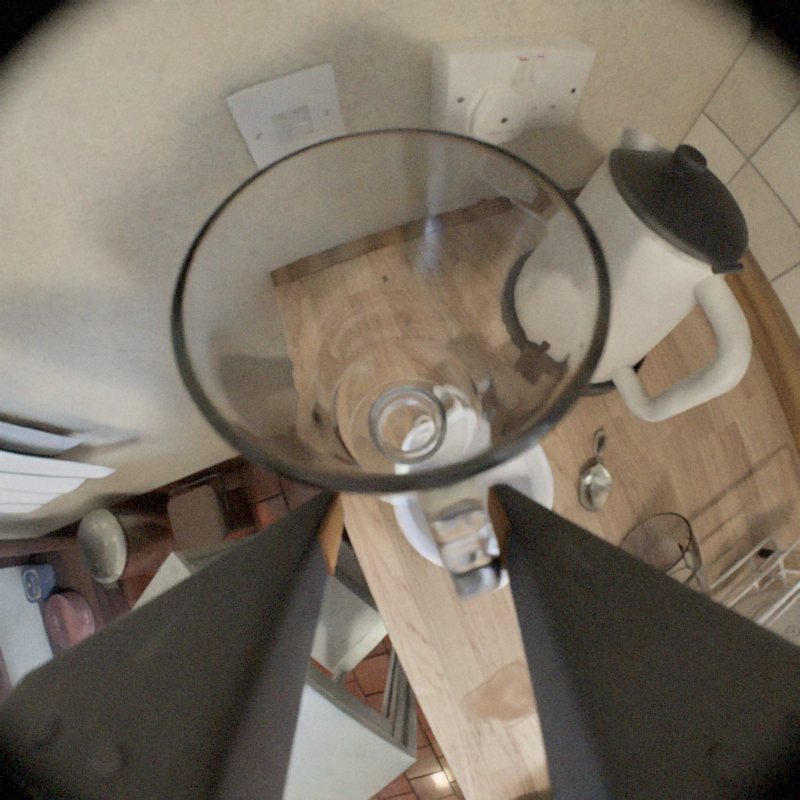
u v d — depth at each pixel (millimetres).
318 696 346
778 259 303
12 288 224
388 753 325
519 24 189
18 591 926
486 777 275
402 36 187
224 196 278
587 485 342
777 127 222
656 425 354
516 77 211
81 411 481
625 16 180
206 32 138
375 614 923
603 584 50
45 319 283
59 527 1077
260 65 176
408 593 330
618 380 308
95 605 959
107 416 539
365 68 207
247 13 137
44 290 252
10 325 257
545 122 270
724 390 186
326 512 84
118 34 112
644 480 342
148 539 998
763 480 331
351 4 153
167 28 124
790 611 216
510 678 304
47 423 454
